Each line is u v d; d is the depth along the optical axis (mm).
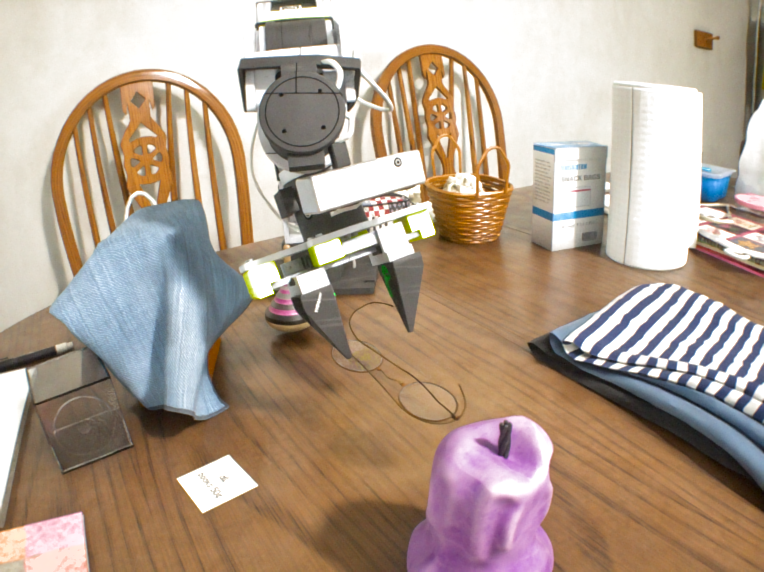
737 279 729
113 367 469
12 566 314
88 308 438
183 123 1286
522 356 579
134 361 480
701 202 1156
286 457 449
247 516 385
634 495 371
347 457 446
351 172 364
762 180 1093
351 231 419
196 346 455
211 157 1236
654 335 536
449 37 1588
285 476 427
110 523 371
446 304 714
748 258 690
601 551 327
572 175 838
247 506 395
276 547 356
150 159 1168
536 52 1779
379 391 536
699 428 396
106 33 1105
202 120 1309
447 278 796
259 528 373
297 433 480
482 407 499
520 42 1730
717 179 1113
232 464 441
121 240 460
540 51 1786
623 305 568
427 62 1484
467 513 264
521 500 258
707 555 303
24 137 1083
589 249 880
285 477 426
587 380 516
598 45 1926
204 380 526
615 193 793
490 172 1838
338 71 357
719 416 399
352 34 1432
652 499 363
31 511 375
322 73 427
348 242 433
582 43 1878
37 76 1051
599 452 423
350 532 368
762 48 2636
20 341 678
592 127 2038
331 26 412
